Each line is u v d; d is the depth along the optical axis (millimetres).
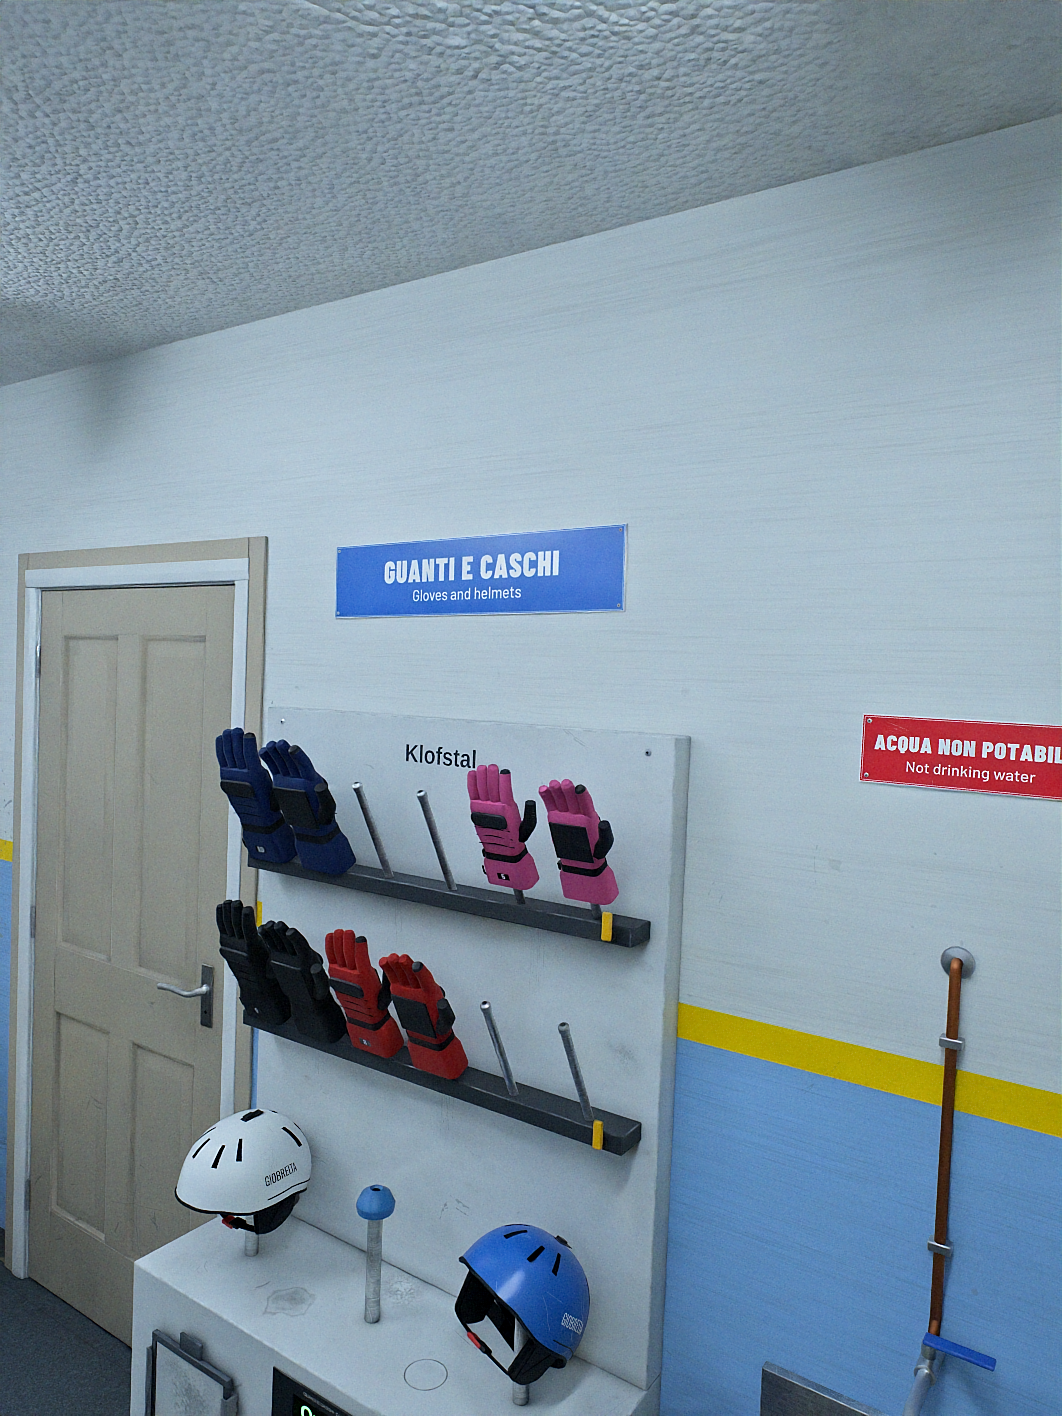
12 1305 2686
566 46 1209
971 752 1374
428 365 1930
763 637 1549
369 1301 1753
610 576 1698
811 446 1502
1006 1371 1361
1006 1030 1357
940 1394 1411
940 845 1403
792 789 1525
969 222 1373
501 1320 1648
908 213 1419
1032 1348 1343
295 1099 2077
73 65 1288
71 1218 2687
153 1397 1840
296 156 1495
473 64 1252
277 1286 1848
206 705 2329
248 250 1839
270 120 1399
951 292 1387
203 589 2331
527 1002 1737
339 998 1808
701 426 1605
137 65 1282
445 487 1909
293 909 2075
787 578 1526
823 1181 1504
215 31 1207
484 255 1820
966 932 1385
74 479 2628
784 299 1524
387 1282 1874
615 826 1633
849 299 1468
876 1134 1458
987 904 1369
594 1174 1663
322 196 1618
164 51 1251
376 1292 1755
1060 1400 1324
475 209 1642
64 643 2675
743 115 1341
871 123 1348
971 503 1375
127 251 1865
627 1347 1630
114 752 2560
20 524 2783
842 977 1484
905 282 1422
